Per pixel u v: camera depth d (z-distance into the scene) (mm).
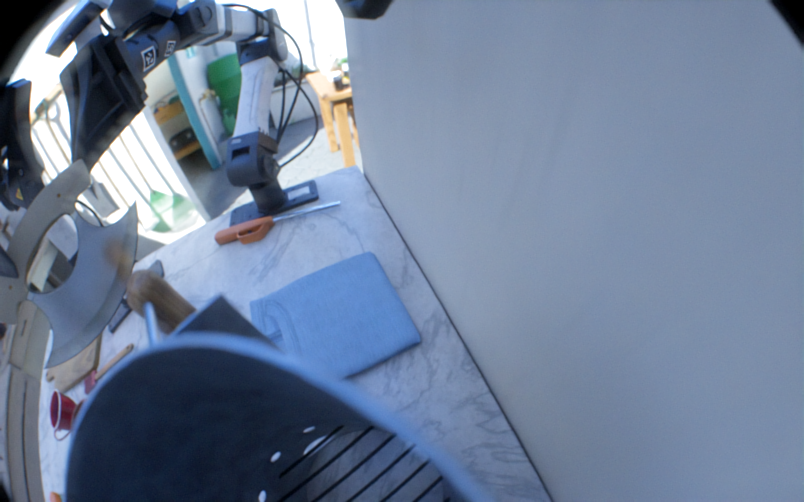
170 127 2215
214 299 99
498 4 86
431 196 281
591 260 120
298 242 452
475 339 316
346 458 274
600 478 150
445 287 350
